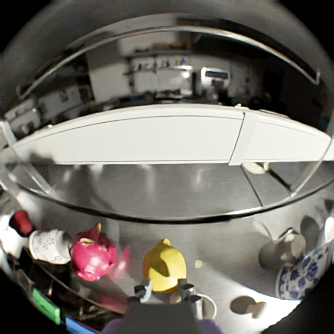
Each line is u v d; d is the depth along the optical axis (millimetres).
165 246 155
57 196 287
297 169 303
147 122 116
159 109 108
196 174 350
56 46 75
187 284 74
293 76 1389
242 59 1674
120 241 201
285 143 114
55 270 96
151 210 264
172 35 1547
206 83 1665
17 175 376
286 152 125
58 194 294
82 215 244
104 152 146
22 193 269
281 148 121
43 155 158
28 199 252
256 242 163
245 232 189
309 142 101
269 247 121
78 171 390
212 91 1718
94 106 3065
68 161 164
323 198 145
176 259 130
